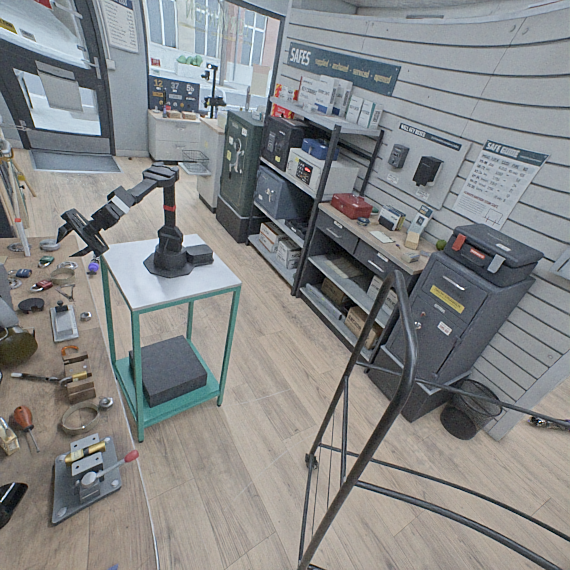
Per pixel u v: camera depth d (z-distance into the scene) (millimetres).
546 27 1781
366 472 1861
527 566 1736
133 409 1744
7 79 4166
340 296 2831
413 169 2368
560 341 1848
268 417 2013
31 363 1019
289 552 1506
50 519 752
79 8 4142
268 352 2433
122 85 4597
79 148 4746
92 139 4763
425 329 1987
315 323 2803
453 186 2176
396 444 2040
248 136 3106
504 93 1891
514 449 2198
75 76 4354
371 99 2592
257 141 3099
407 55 2305
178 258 1469
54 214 3362
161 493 1584
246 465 1762
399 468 1685
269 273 3280
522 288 1819
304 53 3109
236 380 2181
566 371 1857
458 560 1652
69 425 894
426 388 2041
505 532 1804
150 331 2374
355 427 2078
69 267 1398
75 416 915
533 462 2160
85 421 909
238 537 1509
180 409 1797
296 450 1883
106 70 4444
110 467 762
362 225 2349
